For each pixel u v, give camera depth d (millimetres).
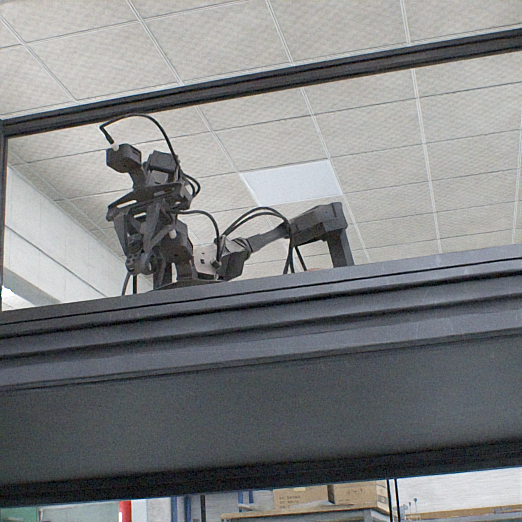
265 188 6138
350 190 6269
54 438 1402
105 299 800
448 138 5586
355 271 753
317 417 1347
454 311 744
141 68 4624
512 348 989
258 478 1916
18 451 1517
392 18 4324
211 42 4436
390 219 6819
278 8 4199
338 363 1006
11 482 1963
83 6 4087
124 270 7392
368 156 5769
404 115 5270
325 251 7430
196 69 4666
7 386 811
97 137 5310
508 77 4911
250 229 6862
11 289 5642
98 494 1978
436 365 1048
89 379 800
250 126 5285
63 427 1308
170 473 1943
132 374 790
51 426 1295
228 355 768
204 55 4544
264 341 764
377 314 757
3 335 818
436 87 4979
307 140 5510
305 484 1879
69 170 5708
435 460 1841
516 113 5316
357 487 3917
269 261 7577
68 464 1712
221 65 4644
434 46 2134
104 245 6987
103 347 809
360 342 745
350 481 1870
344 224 1793
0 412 1173
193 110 5076
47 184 5887
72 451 1548
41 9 4086
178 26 4290
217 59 4587
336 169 5930
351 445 1675
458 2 4220
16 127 2351
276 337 764
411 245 7410
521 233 7289
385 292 752
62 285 6161
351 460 1871
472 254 733
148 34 4330
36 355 823
